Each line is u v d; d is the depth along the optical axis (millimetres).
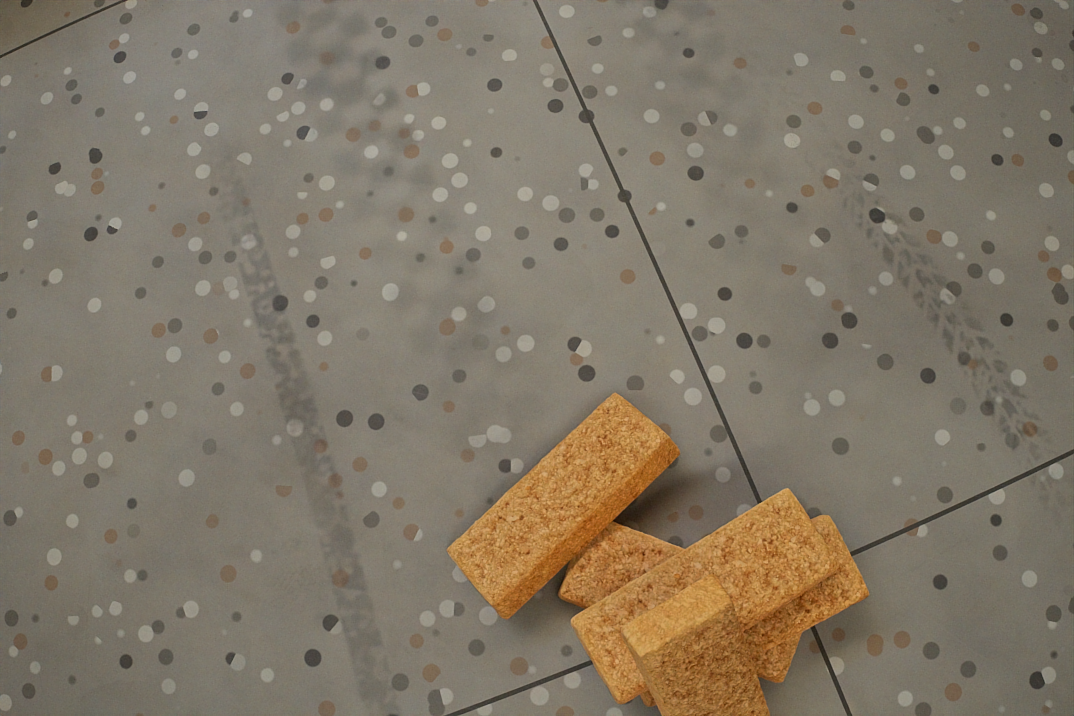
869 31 470
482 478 419
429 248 448
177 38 485
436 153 460
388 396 430
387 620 405
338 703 396
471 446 423
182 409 432
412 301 441
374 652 401
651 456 390
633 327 434
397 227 451
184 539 416
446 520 415
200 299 446
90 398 435
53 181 466
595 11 478
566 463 401
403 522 415
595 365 430
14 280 453
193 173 463
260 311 443
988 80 461
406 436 425
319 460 424
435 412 427
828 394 423
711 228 445
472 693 395
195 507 420
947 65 464
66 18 493
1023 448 413
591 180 454
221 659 402
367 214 453
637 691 349
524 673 397
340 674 399
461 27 478
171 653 403
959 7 473
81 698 399
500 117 464
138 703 398
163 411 432
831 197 447
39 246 457
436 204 453
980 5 473
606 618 359
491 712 393
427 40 477
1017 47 466
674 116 461
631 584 363
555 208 451
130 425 431
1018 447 413
